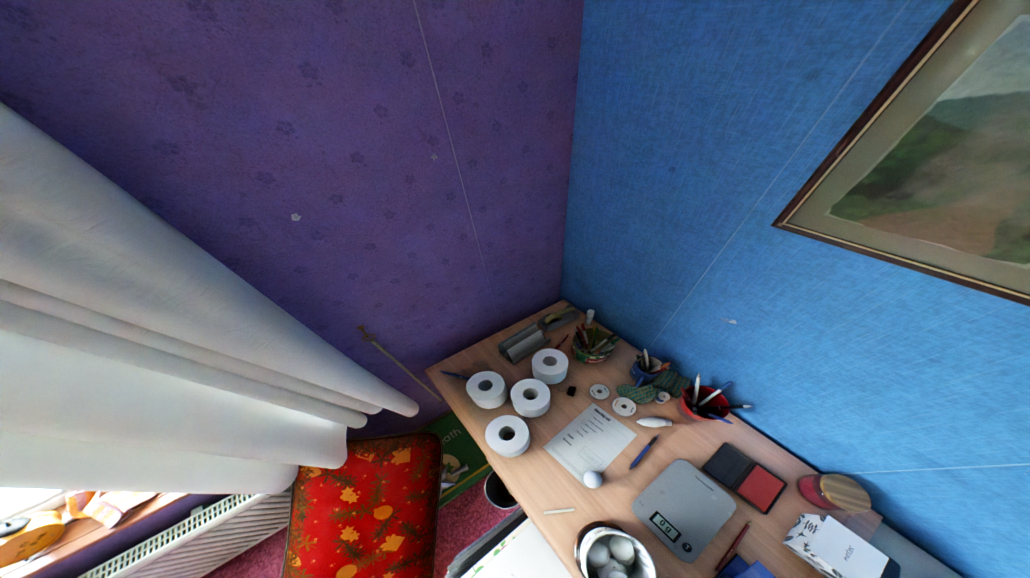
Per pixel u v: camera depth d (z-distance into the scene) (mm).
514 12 462
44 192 273
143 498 780
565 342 1068
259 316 456
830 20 330
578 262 1006
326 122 431
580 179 764
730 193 515
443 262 758
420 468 1069
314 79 393
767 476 728
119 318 365
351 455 1015
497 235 797
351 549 960
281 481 794
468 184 636
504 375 982
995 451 454
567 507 712
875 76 330
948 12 261
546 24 499
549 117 628
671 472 736
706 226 584
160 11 298
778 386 689
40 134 265
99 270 319
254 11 329
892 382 503
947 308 398
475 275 866
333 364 604
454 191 629
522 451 779
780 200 466
